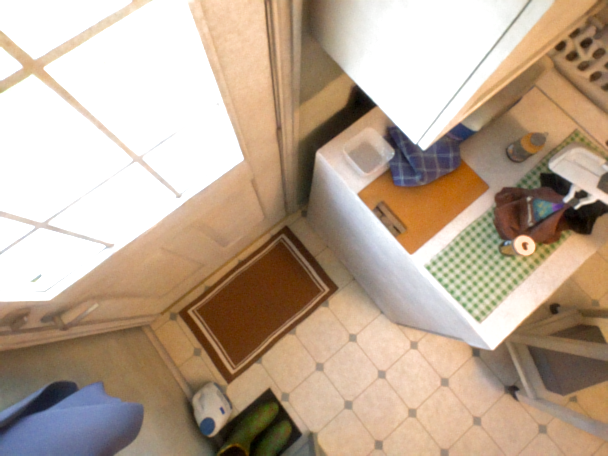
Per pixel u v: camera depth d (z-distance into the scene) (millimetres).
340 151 1046
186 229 1127
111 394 1215
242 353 1814
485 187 1012
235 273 1915
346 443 1715
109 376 1274
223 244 1621
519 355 1614
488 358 1809
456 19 405
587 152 742
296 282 1905
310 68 816
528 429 1727
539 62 959
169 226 1016
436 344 1827
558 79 1103
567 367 1501
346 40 609
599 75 1019
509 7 348
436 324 1173
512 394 1748
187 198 944
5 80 402
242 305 1876
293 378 1789
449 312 990
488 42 391
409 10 453
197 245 1341
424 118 569
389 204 1001
